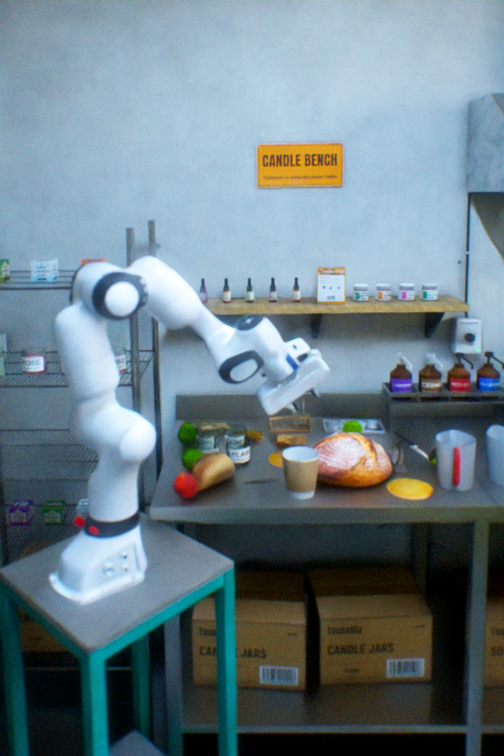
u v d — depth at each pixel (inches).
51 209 89.34
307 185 87.95
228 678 61.16
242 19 85.49
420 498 67.39
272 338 62.03
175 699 71.36
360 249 89.26
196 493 69.35
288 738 80.37
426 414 91.50
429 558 95.15
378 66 85.96
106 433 54.93
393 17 85.10
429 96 86.35
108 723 83.10
